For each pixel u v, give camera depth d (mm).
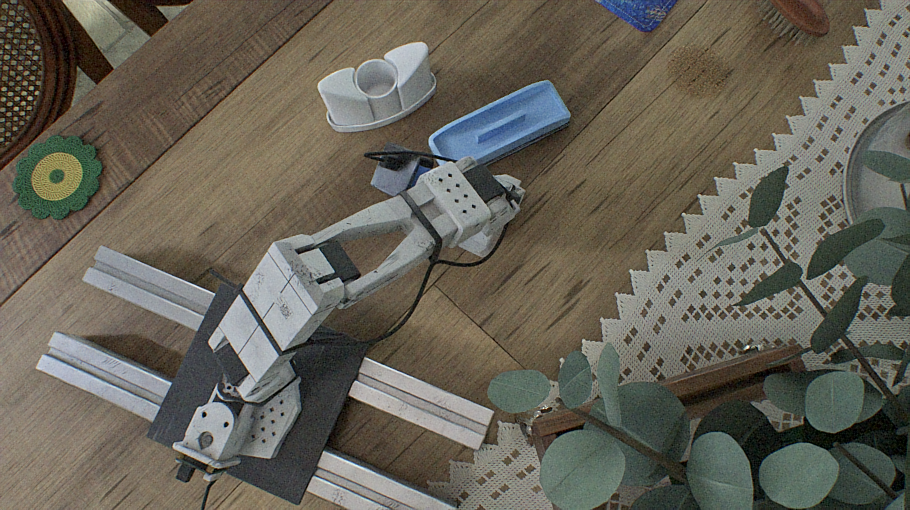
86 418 660
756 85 739
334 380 619
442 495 641
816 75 742
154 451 653
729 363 569
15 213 707
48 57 905
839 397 196
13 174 717
